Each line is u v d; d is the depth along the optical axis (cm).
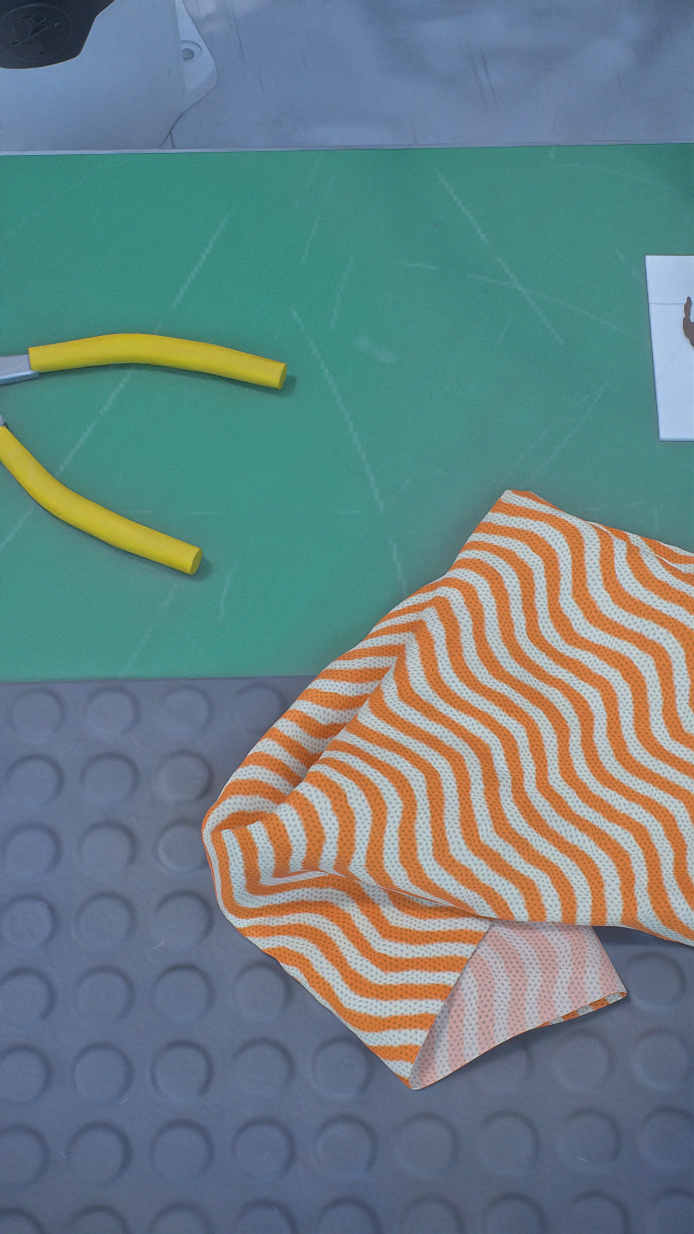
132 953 69.8
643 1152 66.8
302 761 71.5
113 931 70.2
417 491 79.1
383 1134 67.0
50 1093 67.5
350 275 84.0
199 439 80.2
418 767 69.3
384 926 69.4
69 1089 67.6
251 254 84.5
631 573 74.1
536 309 83.3
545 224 85.4
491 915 69.0
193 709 74.3
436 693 71.1
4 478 79.2
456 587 73.9
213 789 72.8
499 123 111.8
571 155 87.2
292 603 76.7
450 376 81.7
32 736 73.7
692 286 83.6
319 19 115.3
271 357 82.1
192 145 110.9
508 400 81.2
